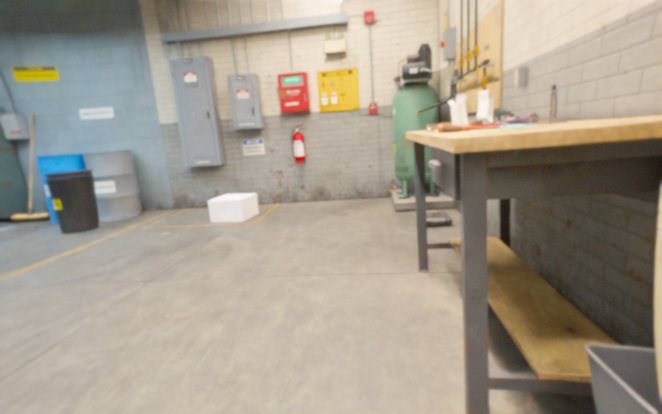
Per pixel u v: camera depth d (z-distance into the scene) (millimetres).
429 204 4099
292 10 4751
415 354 1559
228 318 1995
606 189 1045
